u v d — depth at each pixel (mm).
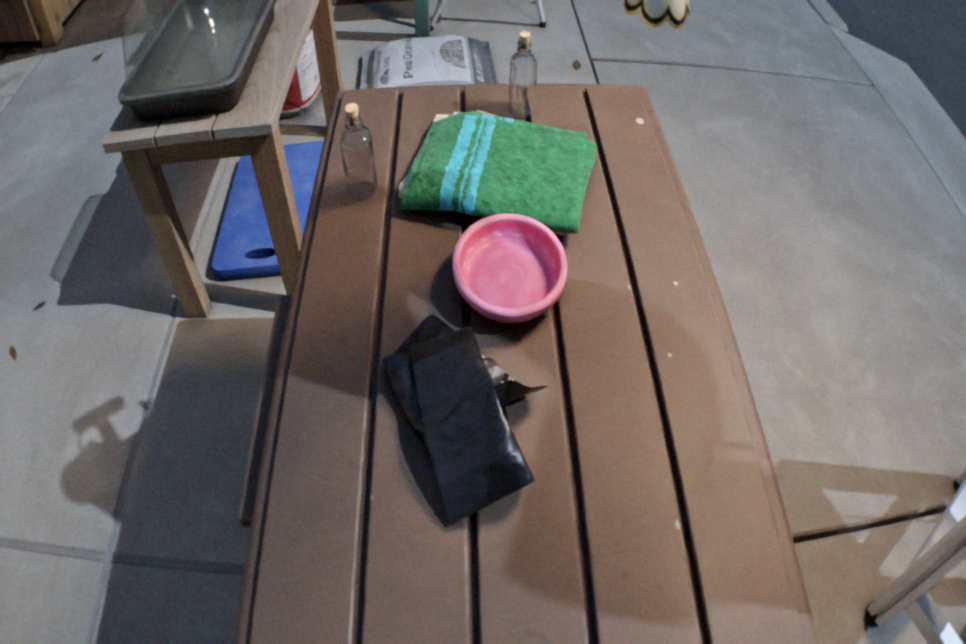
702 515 480
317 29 1521
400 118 810
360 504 494
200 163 1700
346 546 470
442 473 485
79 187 1665
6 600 936
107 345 1304
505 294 612
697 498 489
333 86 1638
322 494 496
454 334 563
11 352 1288
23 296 1400
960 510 888
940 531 870
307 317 607
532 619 436
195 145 1047
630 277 648
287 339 602
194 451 1149
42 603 942
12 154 1807
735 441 520
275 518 482
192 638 934
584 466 510
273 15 1208
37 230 1556
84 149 1786
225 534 1050
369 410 554
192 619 954
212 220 1549
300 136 1758
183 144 1043
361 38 2110
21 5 2131
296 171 1601
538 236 642
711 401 545
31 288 1417
